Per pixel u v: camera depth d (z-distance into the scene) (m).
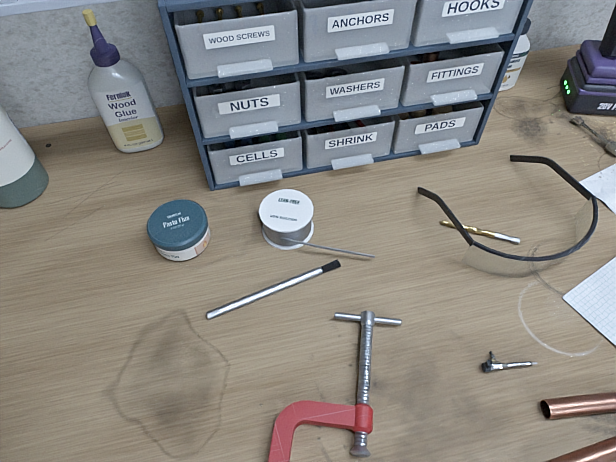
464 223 0.513
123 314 0.453
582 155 0.574
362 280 0.472
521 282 0.468
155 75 0.608
